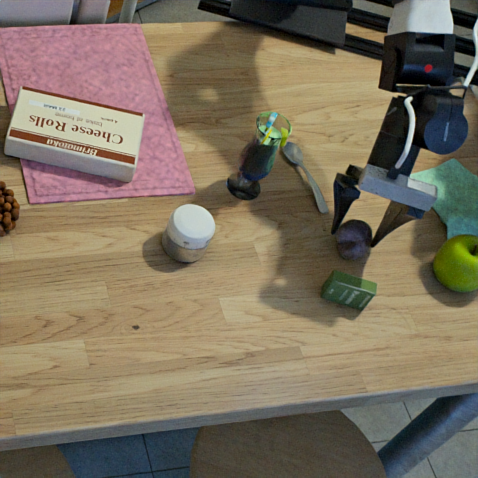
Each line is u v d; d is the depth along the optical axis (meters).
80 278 1.228
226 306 1.229
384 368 1.202
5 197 1.249
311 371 1.187
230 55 1.516
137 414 1.123
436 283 1.293
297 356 1.197
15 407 1.109
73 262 1.241
